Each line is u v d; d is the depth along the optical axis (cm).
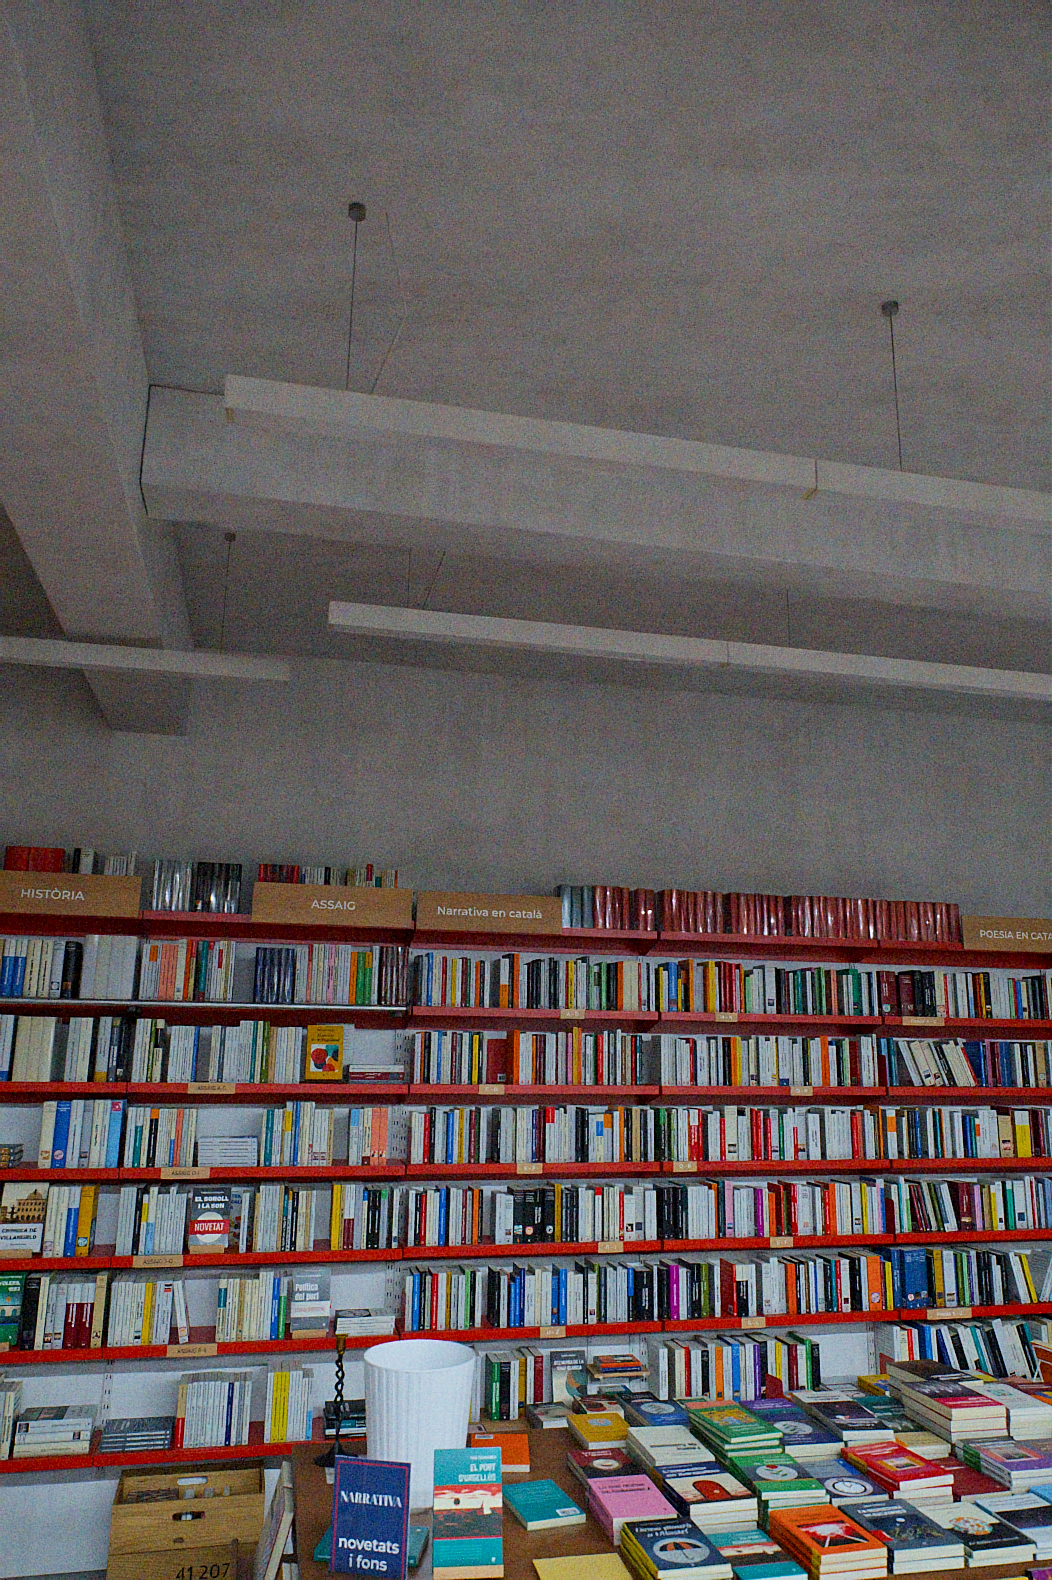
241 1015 445.0
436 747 489.7
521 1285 427.5
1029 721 563.8
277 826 466.0
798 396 286.2
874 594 340.2
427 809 482.7
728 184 216.2
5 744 447.6
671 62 189.5
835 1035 503.0
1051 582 338.6
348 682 486.7
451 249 235.0
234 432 287.0
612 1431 276.5
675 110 199.2
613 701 514.5
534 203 221.8
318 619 441.6
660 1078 459.0
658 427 301.5
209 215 226.2
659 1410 285.2
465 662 488.8
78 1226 394.1
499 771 494.2
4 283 187.4
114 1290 391.7
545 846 491.7
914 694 523.8
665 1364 439.2
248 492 284.4
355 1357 429.1
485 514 298.8
